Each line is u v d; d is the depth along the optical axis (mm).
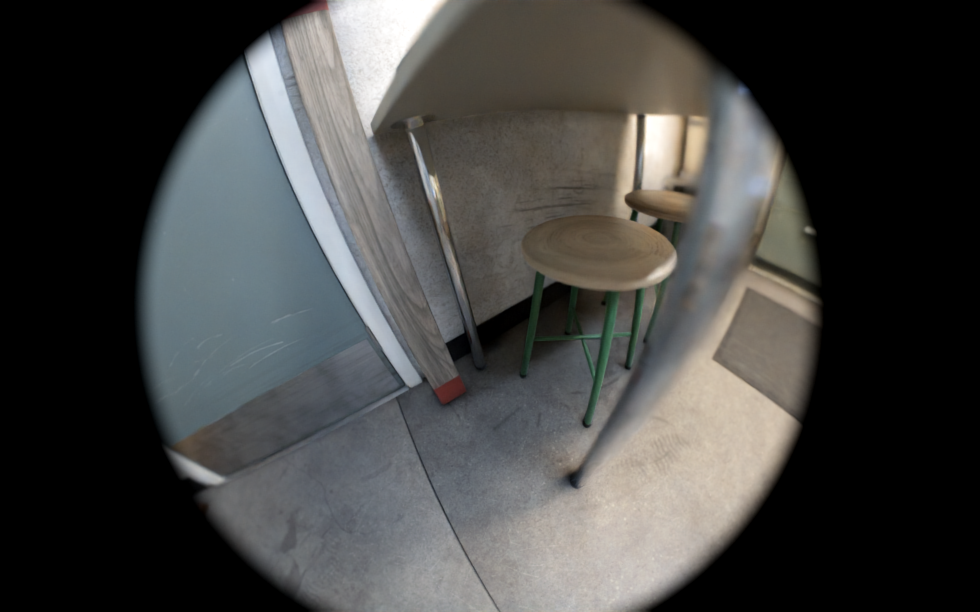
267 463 559
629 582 247
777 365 450
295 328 481
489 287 747
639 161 722
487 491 469
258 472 530
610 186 829
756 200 57
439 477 513
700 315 100
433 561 353
